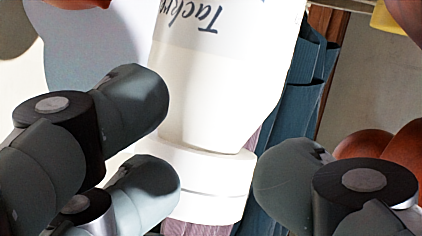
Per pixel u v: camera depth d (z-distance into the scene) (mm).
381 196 100
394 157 196
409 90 2545
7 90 549
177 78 183
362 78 2612
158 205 120
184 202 188
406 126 206
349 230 97
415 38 206
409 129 204
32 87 583
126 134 110
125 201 116
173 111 188
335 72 2652
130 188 118
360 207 98
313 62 1250
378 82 2589
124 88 111
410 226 95
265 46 179
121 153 817
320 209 104
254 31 177
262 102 185
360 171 106
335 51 1362
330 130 2679
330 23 2413
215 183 187
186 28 180
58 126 99
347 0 482
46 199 90
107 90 109
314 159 113
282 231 1417
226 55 177
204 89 180
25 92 575
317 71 1362
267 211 120
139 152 197
